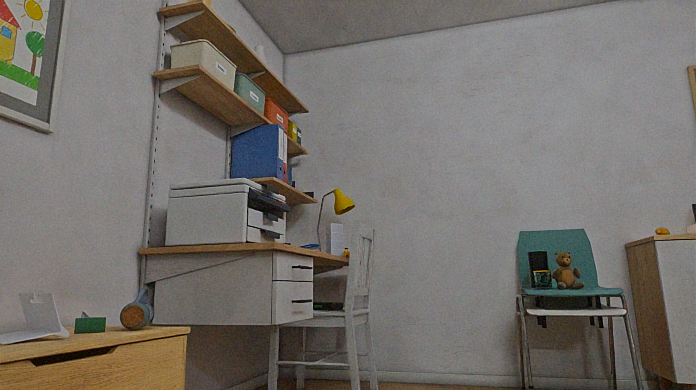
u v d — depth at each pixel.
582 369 2.508
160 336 1.260
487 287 2.726
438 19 3.011
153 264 1.821
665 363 2.118
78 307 1.527
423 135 3.019
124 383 1.133
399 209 2.967
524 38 2.957
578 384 2.489
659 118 2.644
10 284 1.310
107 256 1.662
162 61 2.016
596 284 2.463
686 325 2.041
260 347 2.761
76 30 1.596
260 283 1.686
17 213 1.345
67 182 1.519
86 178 1.595
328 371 2.880
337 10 2.899
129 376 1.150
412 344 2.782
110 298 1.662
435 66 3.090
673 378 2.040
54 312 1.067
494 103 2.929
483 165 2.872
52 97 1.461
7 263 1.306
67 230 1.506
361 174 3.087
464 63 3.037
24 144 1.380
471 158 2.902
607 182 2.655
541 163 2.778
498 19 3.021
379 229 2.978
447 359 2.710
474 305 2.727
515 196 2.782
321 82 3.310
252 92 2.395
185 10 2.003
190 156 2.199
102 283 1.632
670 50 2.699
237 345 2.503
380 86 3.174
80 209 1.562
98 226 1.631
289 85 3.380
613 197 2.631
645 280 2.297
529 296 2.309
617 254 2.569
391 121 3.101
